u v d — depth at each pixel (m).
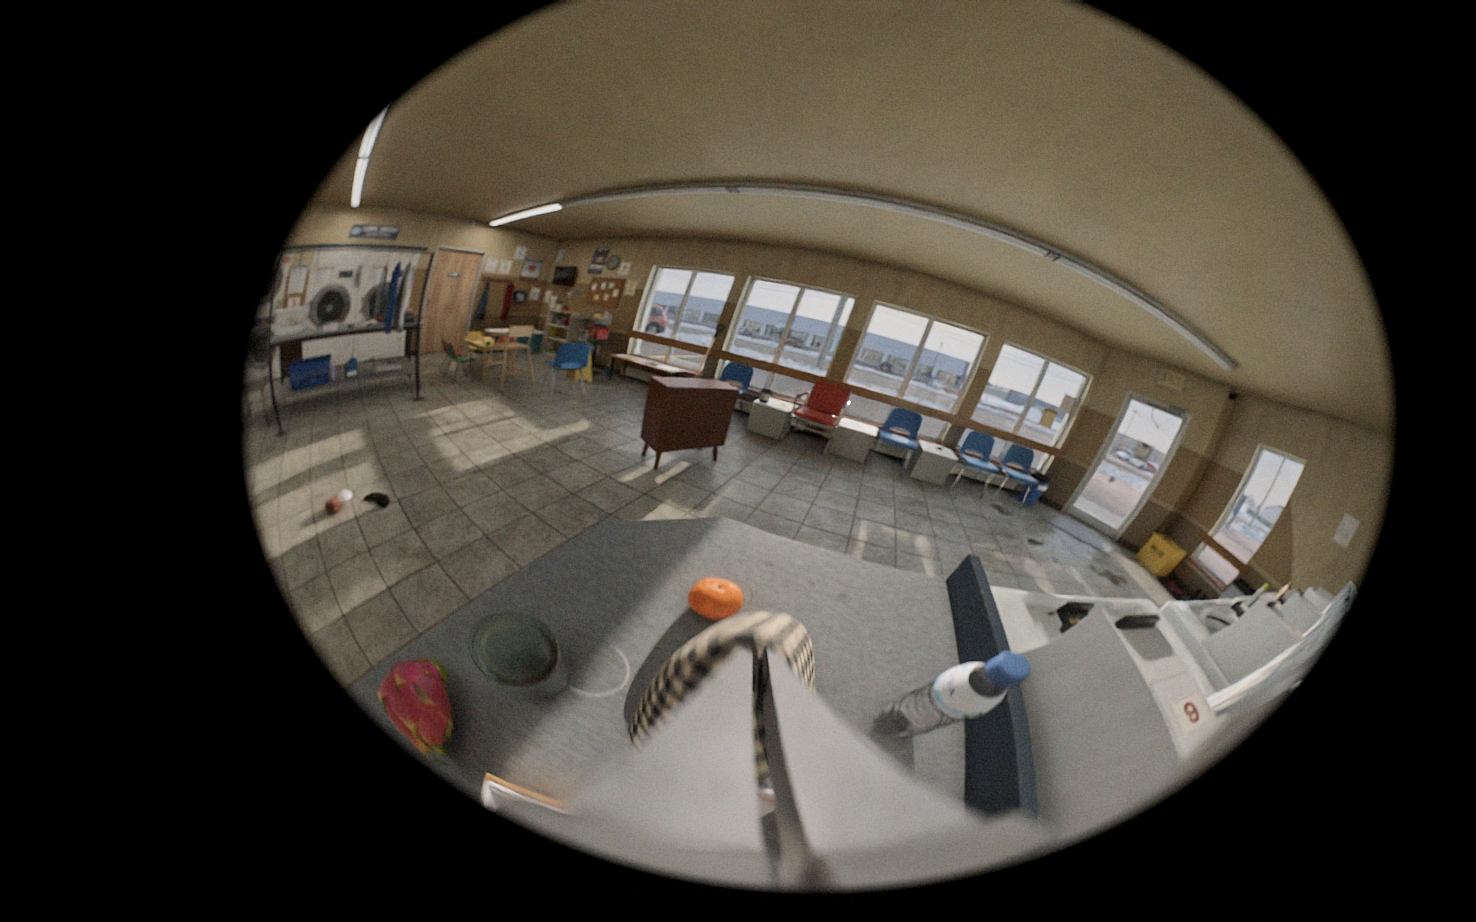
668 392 1.918
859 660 0.299
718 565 0.427
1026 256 1.837
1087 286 1.823
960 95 0.492
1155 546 2.077
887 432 3.613
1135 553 2.379
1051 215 1.154
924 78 0.441
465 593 0.567
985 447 3.510
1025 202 1.145
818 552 0.528
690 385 2.089
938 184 1.295
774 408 3.402
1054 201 1.007
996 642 0.273
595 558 0.347
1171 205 0.498
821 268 3.469
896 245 2.586
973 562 0.463
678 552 0.427
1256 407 1.290
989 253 2.064
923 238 2.223
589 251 3.954
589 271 4.050
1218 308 0.881
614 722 0.125
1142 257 1.029
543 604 0.232
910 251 2.644
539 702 0.105
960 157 0.953
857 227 2.368
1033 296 2.638
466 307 2.916
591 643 0.214
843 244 2.955
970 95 0.473
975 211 1.477
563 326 4.155
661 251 3.750
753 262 3.589
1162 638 0.133
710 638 0.109
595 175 1.527
